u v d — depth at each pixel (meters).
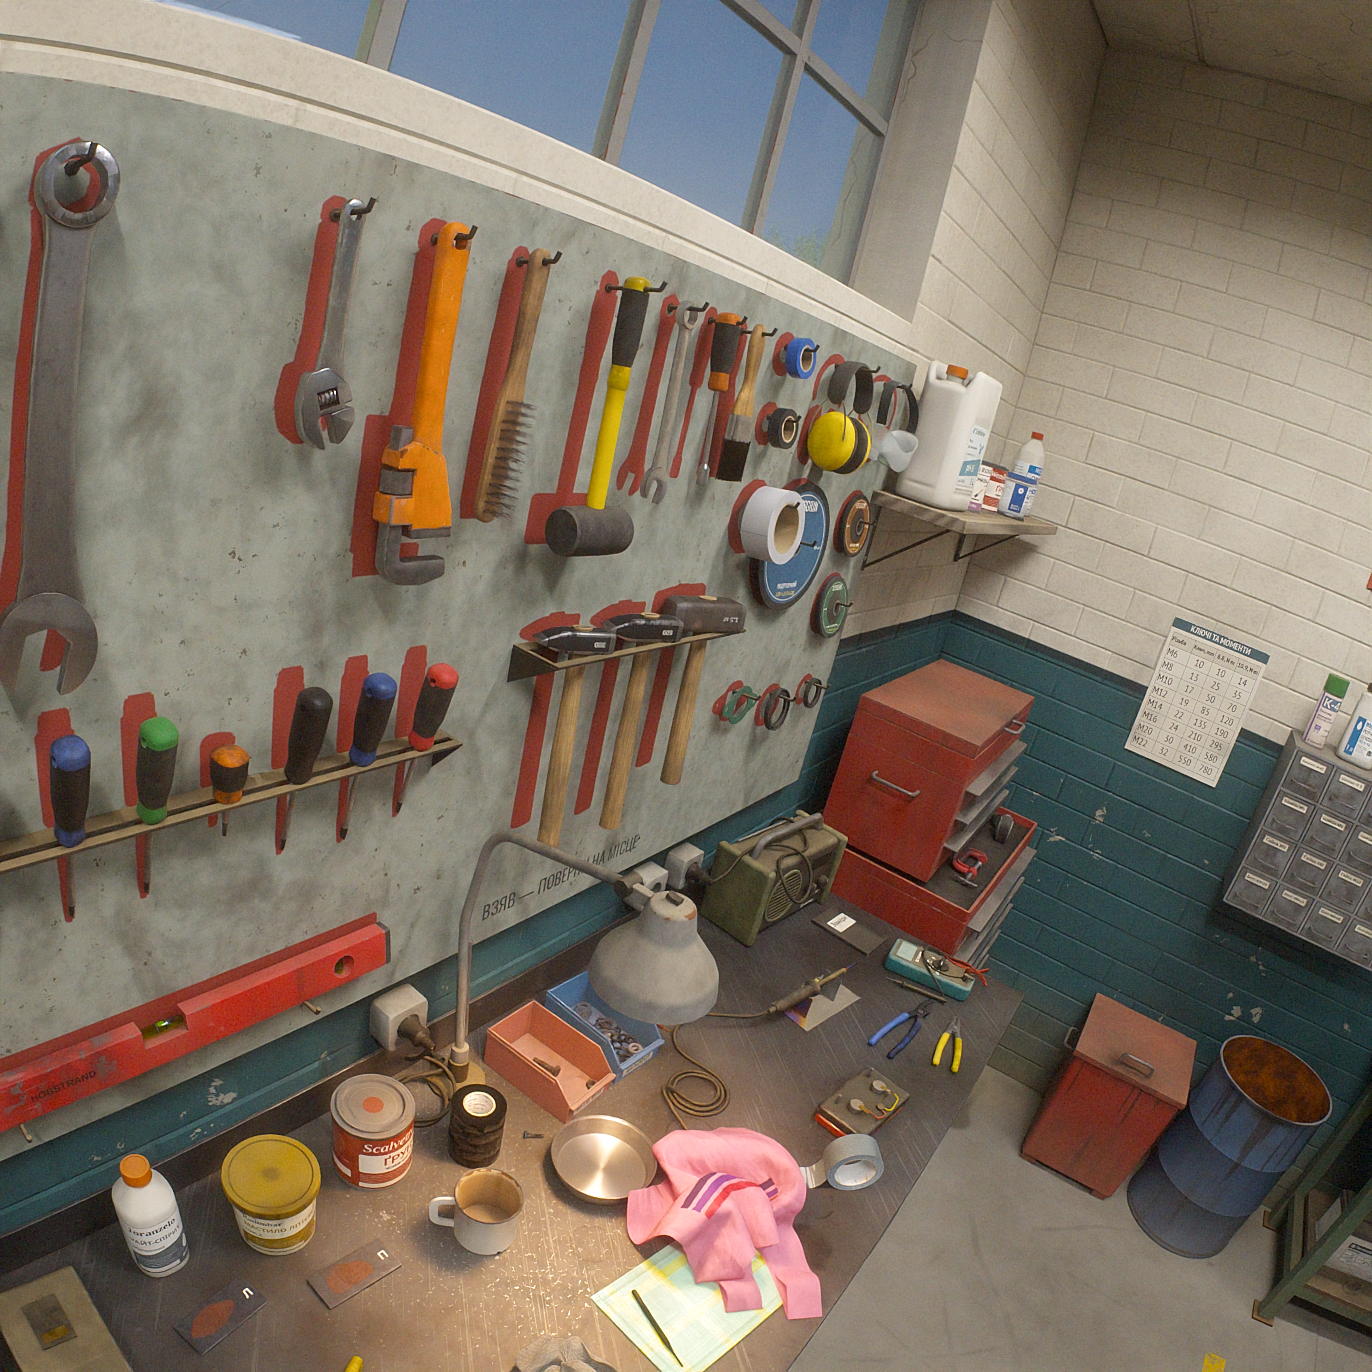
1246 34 1.639
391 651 0.878
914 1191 2.263
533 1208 1.042
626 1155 1.155
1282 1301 1.841
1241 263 2.009
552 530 0.954
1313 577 2.065
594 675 1.196
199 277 0.556
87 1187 0.773
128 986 0.729
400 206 0.670
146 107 0.458
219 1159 0.936
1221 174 1.974
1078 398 2.354
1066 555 2.461
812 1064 1.442
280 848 0.841
